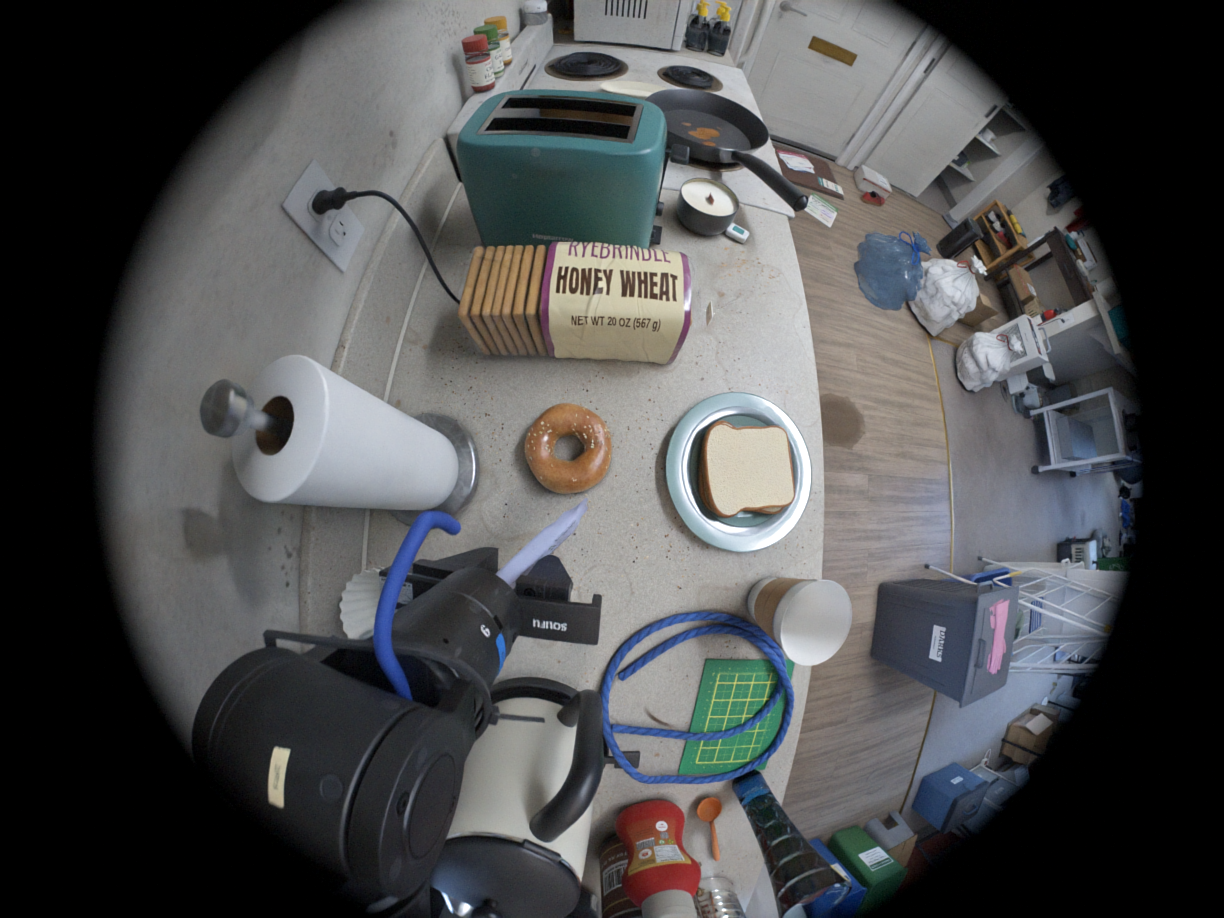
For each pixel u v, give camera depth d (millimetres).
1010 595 772
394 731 60
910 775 1109
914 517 1386
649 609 380
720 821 323
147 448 110
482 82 384
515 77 470
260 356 209
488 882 122
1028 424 1605
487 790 184
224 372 173
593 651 367
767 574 396
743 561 397
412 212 373
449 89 367
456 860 127
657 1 485
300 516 274
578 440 411
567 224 372
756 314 462
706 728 352
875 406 1475
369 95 226
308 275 246
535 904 121
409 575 191
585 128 292
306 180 199
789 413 437
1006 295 1795
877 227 1759
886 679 1225
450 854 129
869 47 955
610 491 402
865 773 1117
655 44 617
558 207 345
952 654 809
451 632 119
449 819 69
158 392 116
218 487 174
